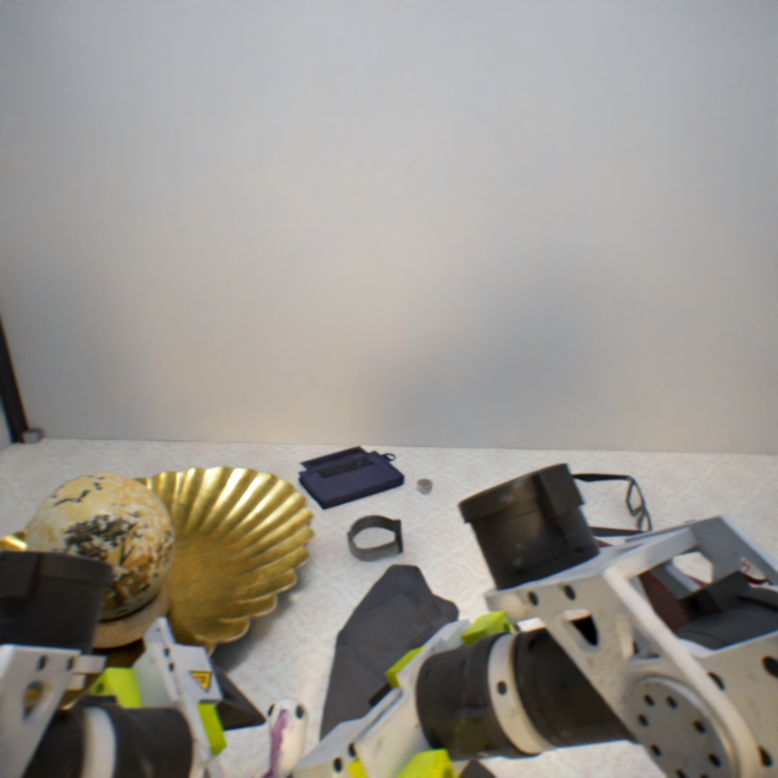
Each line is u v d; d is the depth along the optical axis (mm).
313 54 749
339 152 793
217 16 735
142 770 341
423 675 355
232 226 835
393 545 717
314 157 797
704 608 255
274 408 945
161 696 401
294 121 780
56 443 961
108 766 327
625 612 234
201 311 885
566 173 797
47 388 941
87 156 803
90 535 538
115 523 549
